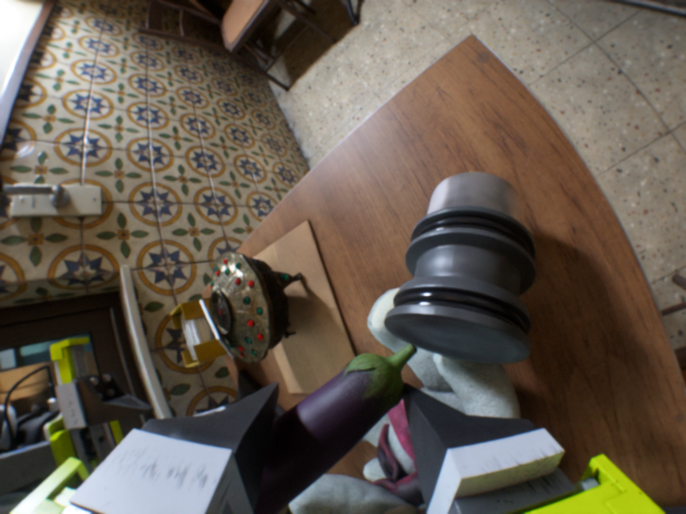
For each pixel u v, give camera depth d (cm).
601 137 58.6
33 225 34.4
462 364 17.2
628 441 13.8
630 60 48.1
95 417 13.1
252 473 7.2
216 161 84.7
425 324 14.2
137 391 46.5
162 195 63.0
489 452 6.0
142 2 86.8
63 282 37.6
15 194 30.6
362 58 106.4
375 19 99.3
